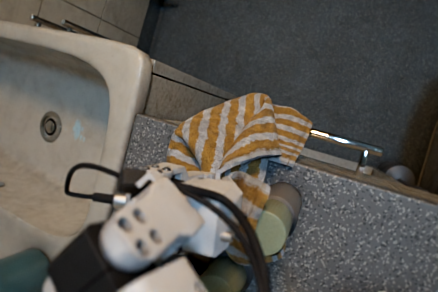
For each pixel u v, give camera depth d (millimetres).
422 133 958
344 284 280
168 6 1348
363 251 276
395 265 264
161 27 1355
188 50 1299
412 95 976
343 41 1070
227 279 212
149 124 370
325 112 1083
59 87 607
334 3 1086
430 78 956
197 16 1292
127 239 97
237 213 147
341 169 398
